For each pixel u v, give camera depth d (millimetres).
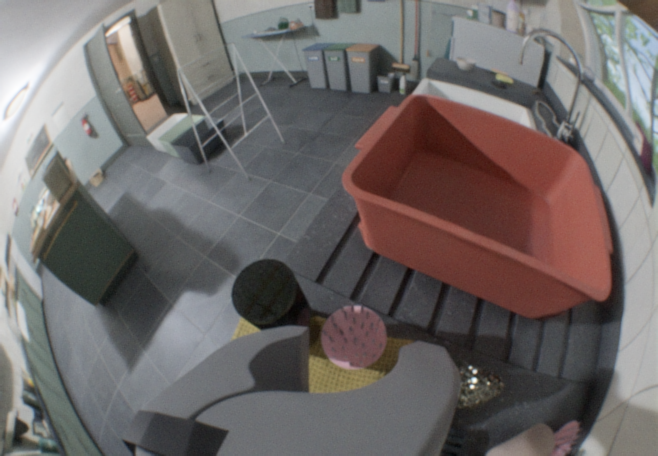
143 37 2322
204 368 65
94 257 1229
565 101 574
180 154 2255
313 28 2665
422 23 2060
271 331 115
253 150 2270
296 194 1816
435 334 305
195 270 1506
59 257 918
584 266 214
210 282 1440
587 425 98
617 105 266
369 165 321
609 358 158
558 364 230
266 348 90
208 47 3169
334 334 281
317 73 2876
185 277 1480
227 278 1447
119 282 1503
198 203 1908
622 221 240
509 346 275
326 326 288
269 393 58
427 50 2262
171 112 3610
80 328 1245
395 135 373
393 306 341
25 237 1305
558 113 639
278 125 2517
